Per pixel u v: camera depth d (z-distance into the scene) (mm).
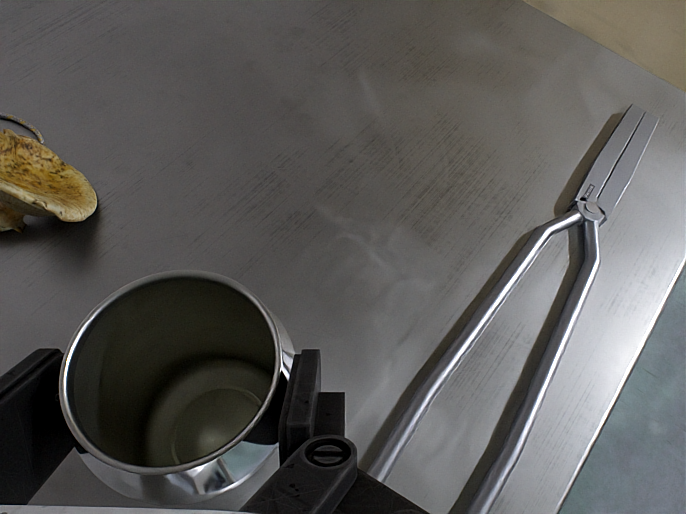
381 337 267
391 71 358
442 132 336
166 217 288
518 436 240
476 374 262
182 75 339
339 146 323
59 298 261
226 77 342
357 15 383
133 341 186
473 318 268
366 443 241
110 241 278
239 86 339
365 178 313
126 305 166
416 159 324
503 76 366
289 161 314
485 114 347
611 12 894
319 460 104
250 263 280
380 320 271
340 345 263
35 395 135
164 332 198
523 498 236
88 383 165
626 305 288
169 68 341
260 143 318
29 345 248
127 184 296
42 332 252
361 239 293
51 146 304
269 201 299
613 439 1101
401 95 348
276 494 94
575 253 301
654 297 292
